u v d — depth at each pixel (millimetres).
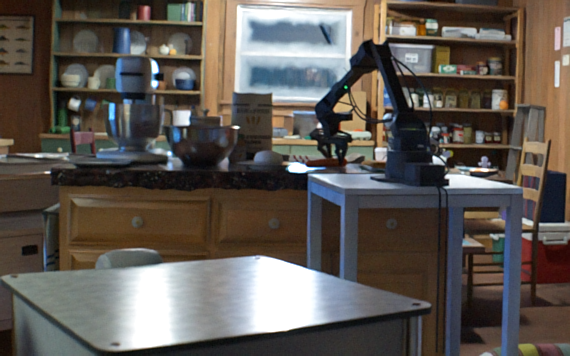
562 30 6722
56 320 942
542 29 7163
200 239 2593
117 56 6803
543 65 7123
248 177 2625
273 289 1185
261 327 972
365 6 7597
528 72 7484
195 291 1144
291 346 997
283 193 2674
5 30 6764
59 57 6881
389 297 1167
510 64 7967
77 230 2489
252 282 1226
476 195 2297
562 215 6041
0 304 3482
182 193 2591
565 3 6670
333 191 2287
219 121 3080
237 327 965
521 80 7560
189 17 6983
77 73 6926
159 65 7121
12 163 3532
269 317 1022
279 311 1056
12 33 6782
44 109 6881
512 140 7369
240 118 3101
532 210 6116
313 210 2577
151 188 2553
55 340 1010
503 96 7630
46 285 1115
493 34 7545
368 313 1068
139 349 854
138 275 1228
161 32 7117
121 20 6773
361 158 3210
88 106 6760
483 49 7895
